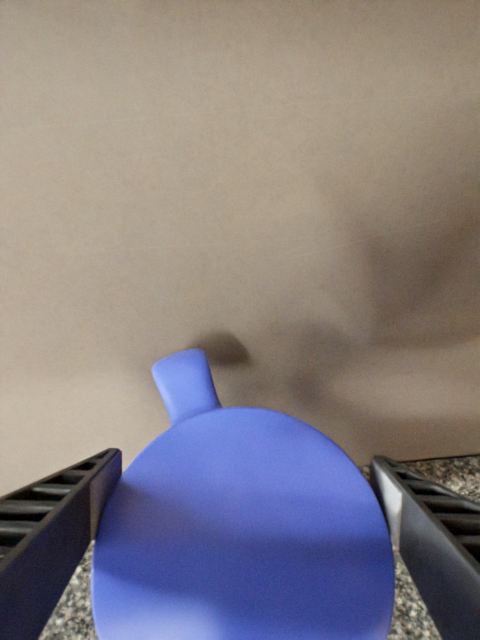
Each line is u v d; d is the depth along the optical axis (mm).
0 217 178
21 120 158
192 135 166
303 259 203
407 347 244
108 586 119
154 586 119
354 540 125
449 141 176
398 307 226
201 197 181
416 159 180
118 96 156
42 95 153
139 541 124
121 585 119
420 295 222
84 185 174
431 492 125
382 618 117
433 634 280
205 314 217
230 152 171
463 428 294
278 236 195
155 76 153
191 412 147
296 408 266
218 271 203
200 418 137
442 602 95
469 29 153
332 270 208
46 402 244
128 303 209
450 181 187
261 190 182
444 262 212
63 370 231
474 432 298
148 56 149
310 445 135
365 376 255
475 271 217
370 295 219
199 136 167
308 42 151
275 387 253
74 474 127
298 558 123
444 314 232
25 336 215
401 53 156
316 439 135
